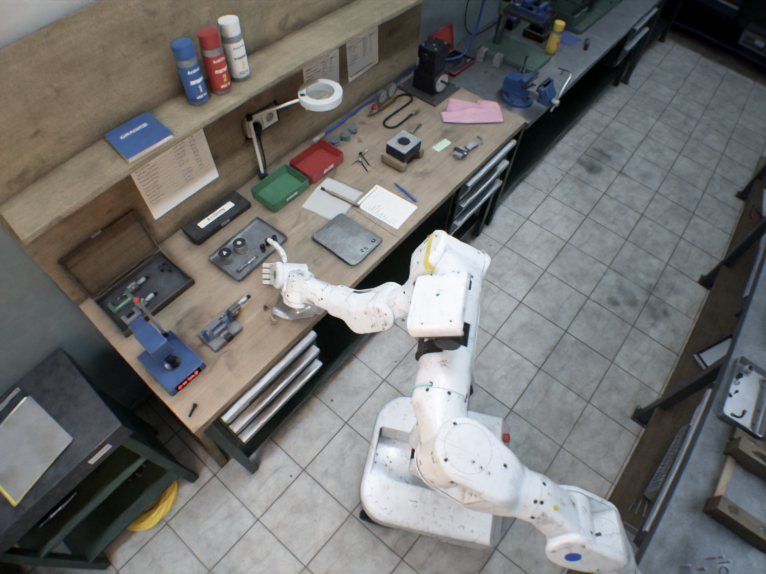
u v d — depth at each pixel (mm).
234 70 1430
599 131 3581
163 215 1677
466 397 820
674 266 2863
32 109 1097
